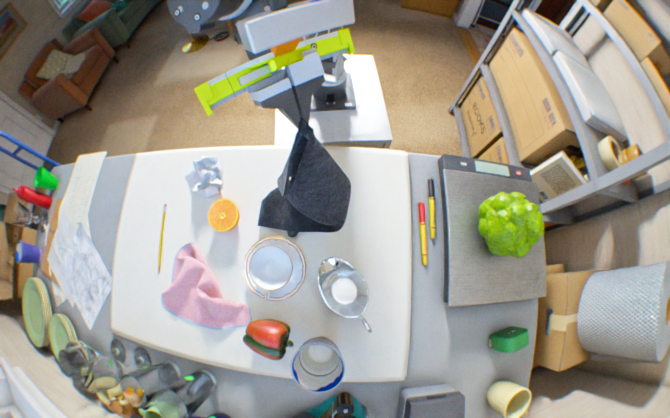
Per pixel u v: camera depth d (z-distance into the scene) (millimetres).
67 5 887
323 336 457
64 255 491
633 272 315
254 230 505
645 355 186
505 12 1448
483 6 1481
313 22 142
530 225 342
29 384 190
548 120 627
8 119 755
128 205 518
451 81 1535
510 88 826
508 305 479
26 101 937
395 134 1409
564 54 480
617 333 298
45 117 1293
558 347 470
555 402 436
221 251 494
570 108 484
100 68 1458
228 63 1572
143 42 1758
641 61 175
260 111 1449
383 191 525
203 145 1396
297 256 477
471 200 491
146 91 1544
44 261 482
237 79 209
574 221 776
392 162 542
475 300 442
